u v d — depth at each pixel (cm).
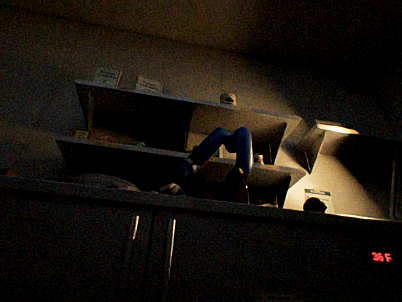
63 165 150.2
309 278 71.3
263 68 235.4
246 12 209.1
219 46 236.4
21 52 190.9
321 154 192.5
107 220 69.5
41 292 58.4
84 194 71.3
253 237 74.5
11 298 56.9
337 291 70.9
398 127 217.8
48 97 173.8
